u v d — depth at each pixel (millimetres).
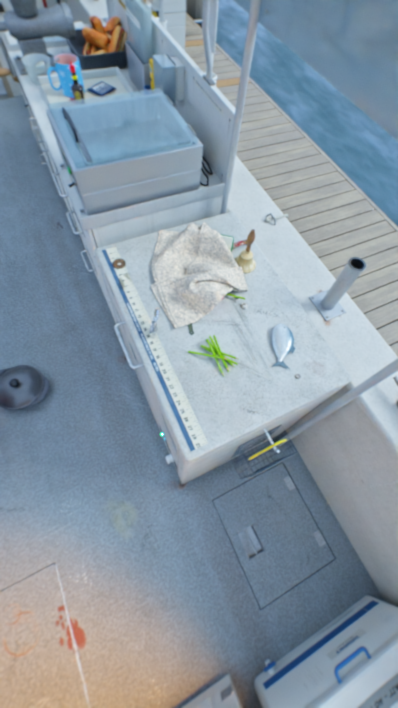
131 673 1242
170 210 1229
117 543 1433
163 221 1259
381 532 1248
